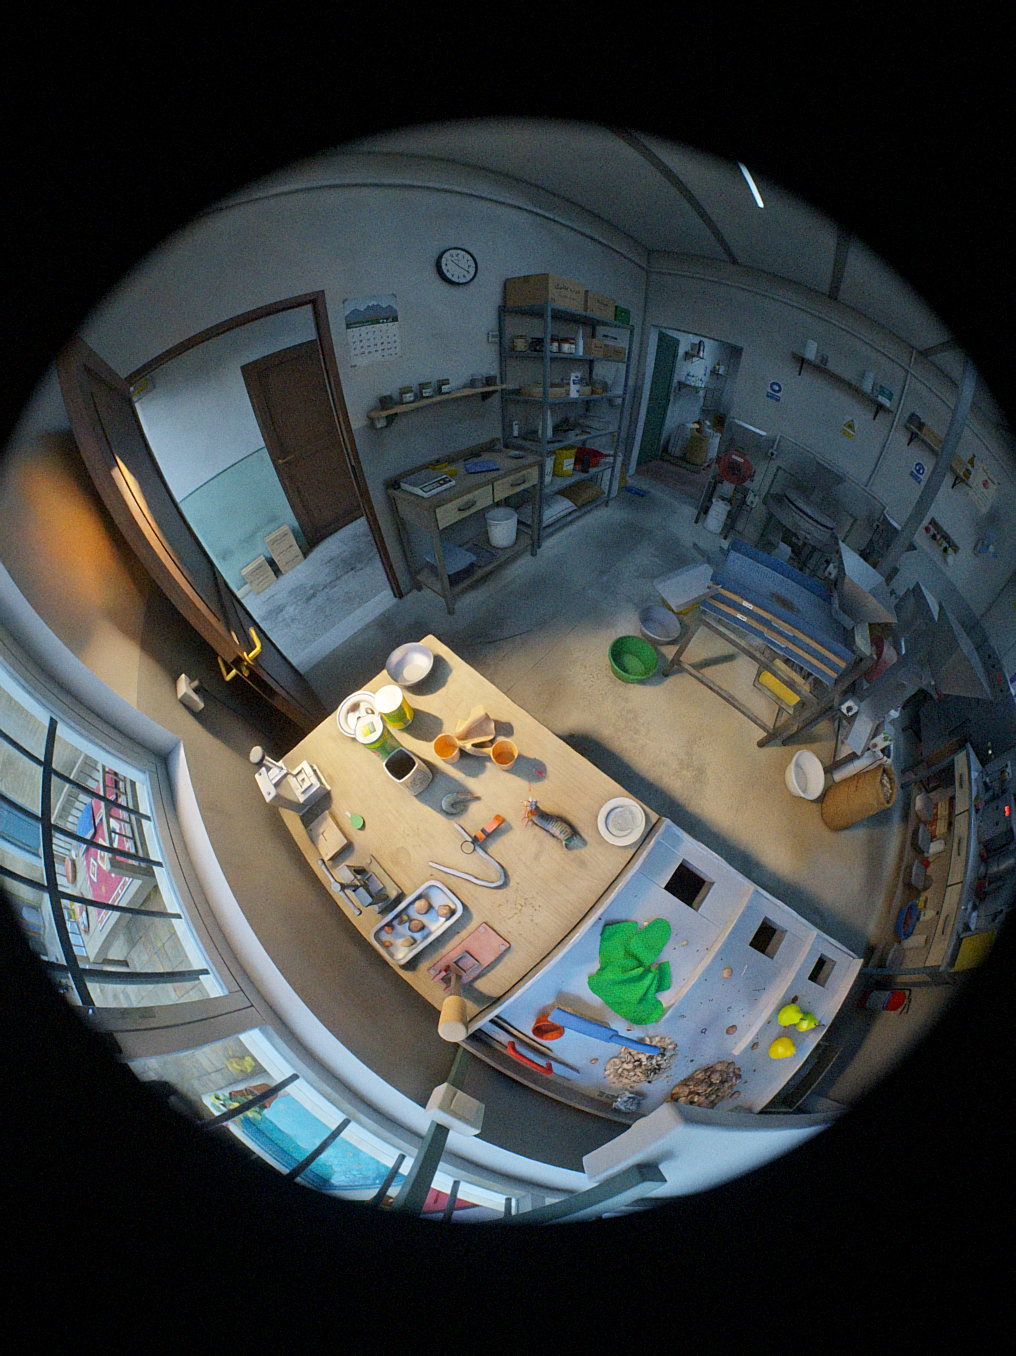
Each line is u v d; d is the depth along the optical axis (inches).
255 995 8.00
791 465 78.80
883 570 35.44
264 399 58.08
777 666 49.47
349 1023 9.92
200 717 24.20
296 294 18.23
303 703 47.30
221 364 36.81
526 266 36.38
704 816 55.15
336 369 36.40
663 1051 11.92
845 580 31.35
